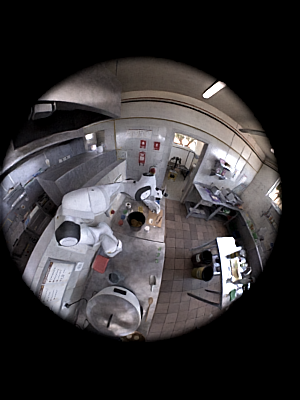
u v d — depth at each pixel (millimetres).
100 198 237
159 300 616
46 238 166
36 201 936
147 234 834
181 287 760
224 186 1526
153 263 596
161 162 1745
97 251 588
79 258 352
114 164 784
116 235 797
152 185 407
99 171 635
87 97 153
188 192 2130
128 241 760
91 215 222
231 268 317
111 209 720
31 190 762
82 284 300
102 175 584
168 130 1159
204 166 1439
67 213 164
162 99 678
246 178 931
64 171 332
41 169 893
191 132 1028
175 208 2299
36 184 902
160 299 630
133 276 494
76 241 186
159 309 463
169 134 1217
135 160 1864
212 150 1089
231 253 477
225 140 764
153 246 731
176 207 2331
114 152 788
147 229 813
